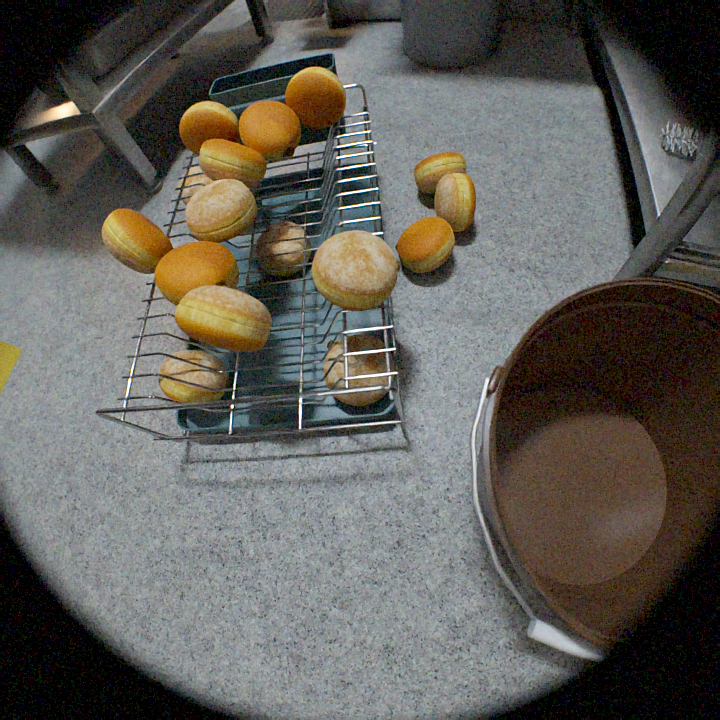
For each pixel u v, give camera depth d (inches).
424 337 19.97
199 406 12.37
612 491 14.96
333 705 12.74
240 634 14.56
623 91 21.30
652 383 14.22
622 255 20.46
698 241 15.35
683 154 18.04
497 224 22.83
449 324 20.11
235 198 16.07
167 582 15.95
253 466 18.09
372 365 16.33
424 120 28.91
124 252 15.09
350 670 13.41
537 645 12.79
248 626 14.69
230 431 16.20
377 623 14.17
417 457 17.16
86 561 16.77
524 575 8.42
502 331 19.45
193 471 18.39
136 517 17.62
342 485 17.07
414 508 16.14
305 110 19.54
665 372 13.35
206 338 12.18
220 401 12.29
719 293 18.34
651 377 14.07
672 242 14.01
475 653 13.07
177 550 16.62
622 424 16.18
